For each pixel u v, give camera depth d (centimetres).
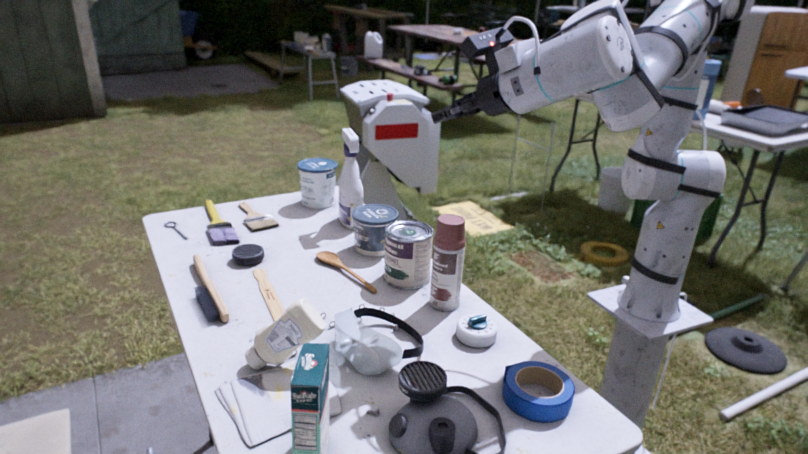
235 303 119.7
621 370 154.0
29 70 492.8
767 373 221.7
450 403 87.4
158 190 371.5
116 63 713.0
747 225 344.4
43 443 177.6
